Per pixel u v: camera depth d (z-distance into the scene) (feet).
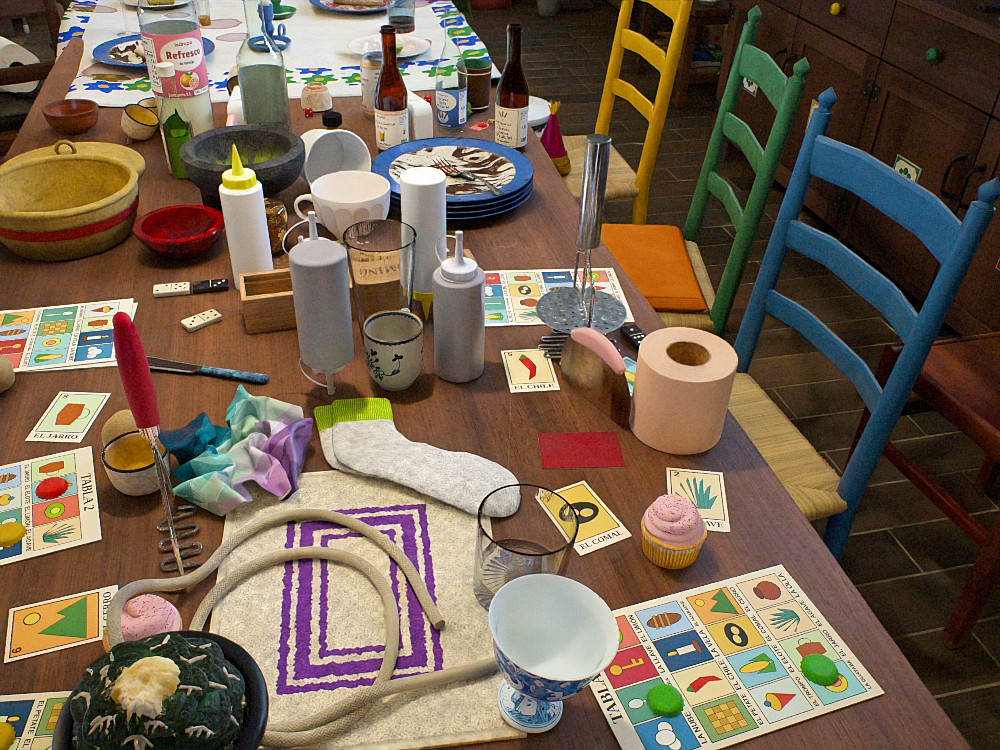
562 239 4.606
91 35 7.318
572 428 3.352
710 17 13.066
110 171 4.630
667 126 13.118
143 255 4.349
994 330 7.544
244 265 3.991
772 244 5.029
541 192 5.071
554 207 4.915
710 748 2.297
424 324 3.912
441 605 2.640
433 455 3.104
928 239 4.060
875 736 2.344
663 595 2.711
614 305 3.737
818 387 7.904
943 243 3.936
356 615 2.602
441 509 2.965
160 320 3.881
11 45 8.702
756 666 2.504
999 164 7.279
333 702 2.368
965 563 6.245
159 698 1.777
